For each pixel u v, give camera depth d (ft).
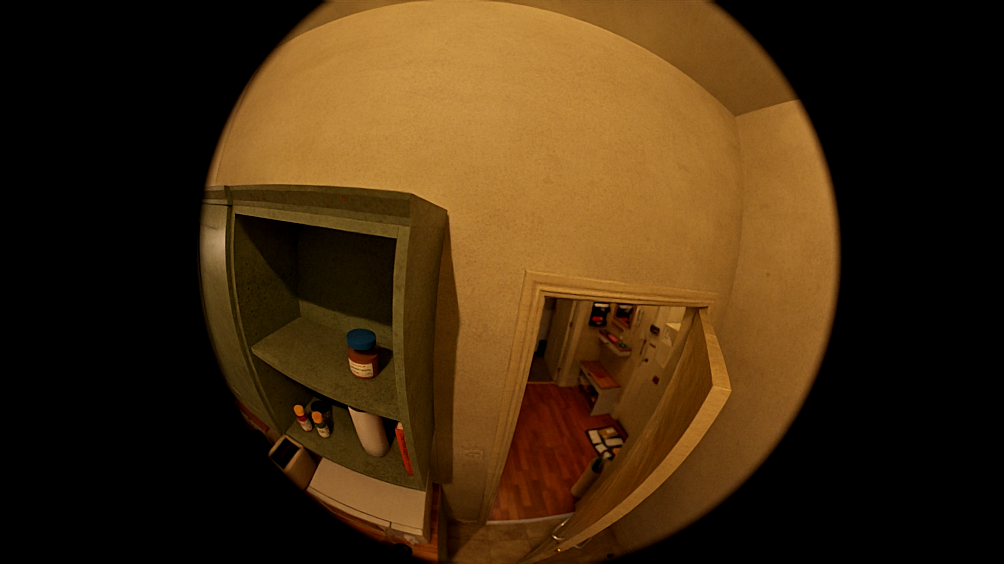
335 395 0.997
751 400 1.582
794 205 1.429
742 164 2.425
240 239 0.781
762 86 1.202
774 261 1.844
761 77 1.063
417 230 1.066
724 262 2.526
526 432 6.857
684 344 2.755
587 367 9.511
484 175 1.915
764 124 1.705
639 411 6.549
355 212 0.882
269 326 1.139
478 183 1.916
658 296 2.296
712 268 2.480
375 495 1.169
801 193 1.257
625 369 8.232
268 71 1.013
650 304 2.302
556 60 1.853
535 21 1.736
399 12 1.426
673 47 1.674
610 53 1.917
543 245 2.064
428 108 1.751
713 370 0.869
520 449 5.944
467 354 2.080
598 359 10.421
